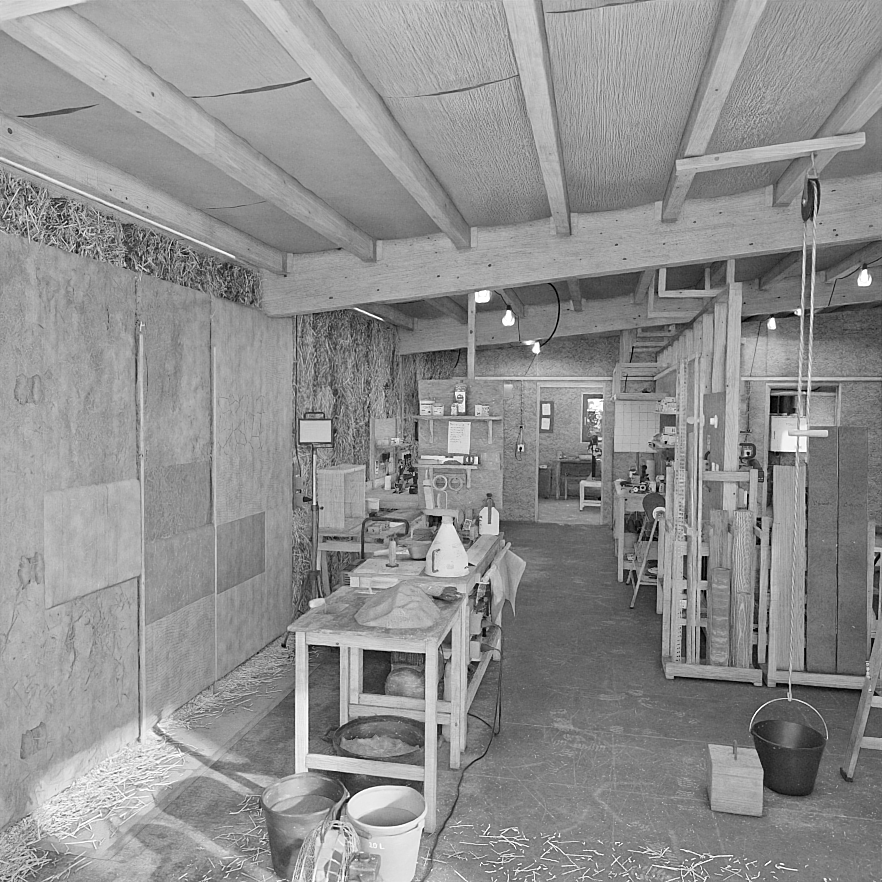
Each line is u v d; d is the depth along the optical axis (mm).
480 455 4993
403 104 2702
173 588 3861
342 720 3574
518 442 11109
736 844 2884
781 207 4202
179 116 2486
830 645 4657
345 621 3039
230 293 4493
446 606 3286
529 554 8624
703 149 3129
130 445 3529
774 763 3256
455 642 3442
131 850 2803
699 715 4105
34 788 2961
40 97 2420
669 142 3353
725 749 3253
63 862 2725
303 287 4812
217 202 3626
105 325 3317
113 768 3418
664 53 2470
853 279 7244
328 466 6160
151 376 3677
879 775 3447
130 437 3519
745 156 3169
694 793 3266
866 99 2754
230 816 3043
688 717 4077
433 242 4623
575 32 2291
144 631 3624
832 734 3881
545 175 3313
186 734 3797
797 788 3236
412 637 2863
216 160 2804
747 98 2905
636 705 4235
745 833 2960
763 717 4088
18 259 2823
